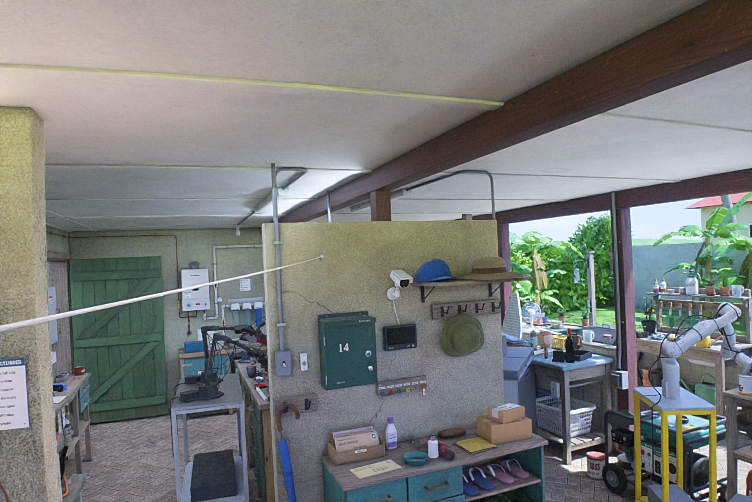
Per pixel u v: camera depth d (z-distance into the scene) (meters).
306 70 1.272
